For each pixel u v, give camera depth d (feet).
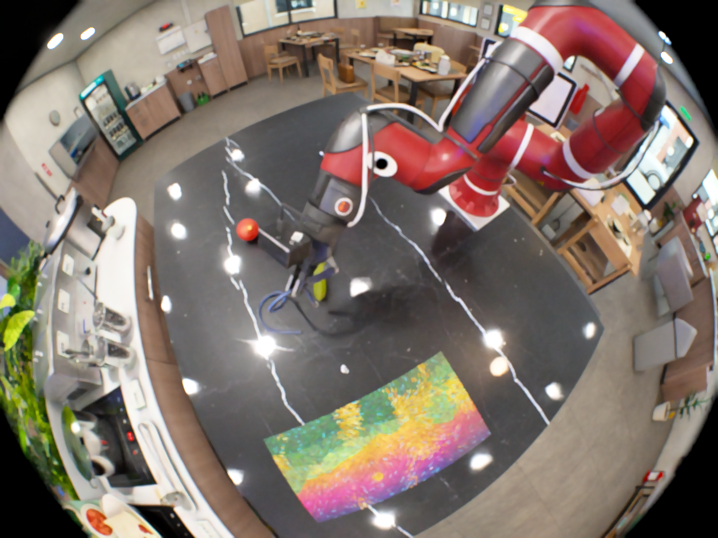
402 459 1.461
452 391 1.710
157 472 1.038
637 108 0.308
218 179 2.957
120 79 5.886
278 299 1.366
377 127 0.964
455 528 2.420
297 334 1.981
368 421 1.632
